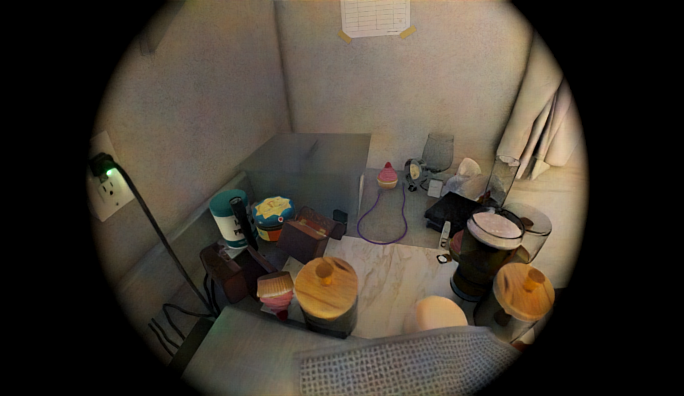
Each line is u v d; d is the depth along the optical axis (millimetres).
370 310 369
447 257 446
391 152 869
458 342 266
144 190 368
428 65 676
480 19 564
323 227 465
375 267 444
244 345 268
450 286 394
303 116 885
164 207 411
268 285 342
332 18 672
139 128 346
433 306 312
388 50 683
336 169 821
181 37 394
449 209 534
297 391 220
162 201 406
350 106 815
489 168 796
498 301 269
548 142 602
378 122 819
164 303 382
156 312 362
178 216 446
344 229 504
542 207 810
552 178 740
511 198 831
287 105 867
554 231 847
